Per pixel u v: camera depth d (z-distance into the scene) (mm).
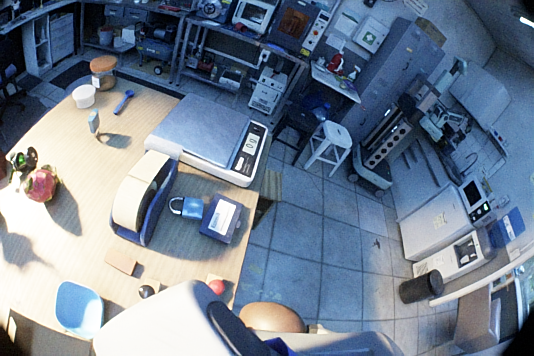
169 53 2069
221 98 2348
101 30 1782
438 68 1906
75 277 258
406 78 1823
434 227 1577
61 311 187
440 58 1526
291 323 165
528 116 873
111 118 528
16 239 211
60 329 171
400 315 1343
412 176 2146
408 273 1705
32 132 365
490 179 1367
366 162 2054
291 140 2322
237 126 632
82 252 296
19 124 1036
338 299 1321
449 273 1273
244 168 552
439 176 1729
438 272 1304
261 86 2140
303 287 1311
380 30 1757
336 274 1462
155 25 1868
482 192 1214
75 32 1670
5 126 922
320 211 1824
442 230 1465
